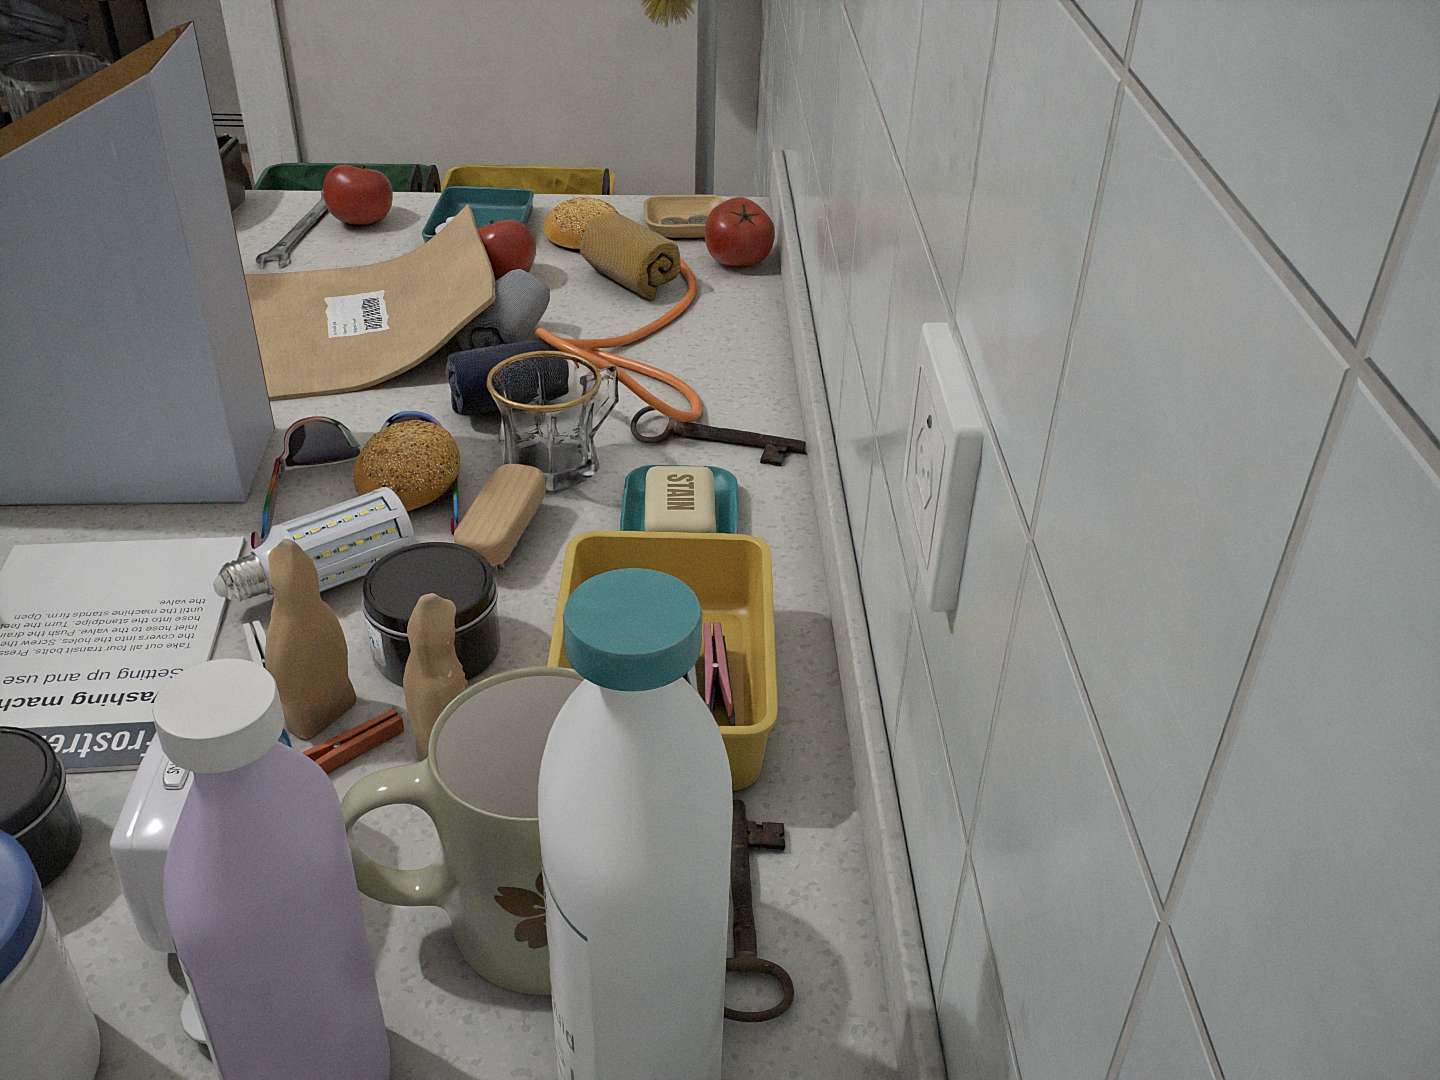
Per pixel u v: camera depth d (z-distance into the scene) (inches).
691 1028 20.36
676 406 42.64
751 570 33.91
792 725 31.49
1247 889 10.93
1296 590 10.10
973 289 20.78
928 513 22.09
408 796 24.12
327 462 39.45
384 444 37.49
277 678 29.44
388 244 51.48
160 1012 25.15
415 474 37.00
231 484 37.54
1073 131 15.69
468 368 40.33
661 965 18.92
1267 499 10.59
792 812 29.37
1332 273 9.57
